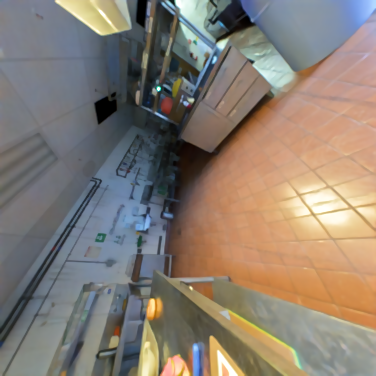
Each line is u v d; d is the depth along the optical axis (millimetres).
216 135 1594
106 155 3316
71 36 1200
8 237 1213
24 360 1248
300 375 149
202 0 3562
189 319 358
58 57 1146
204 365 263
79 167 2173
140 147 4412
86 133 2055
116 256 2230
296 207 760
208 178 1994
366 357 327
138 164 3910
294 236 726
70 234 2089
